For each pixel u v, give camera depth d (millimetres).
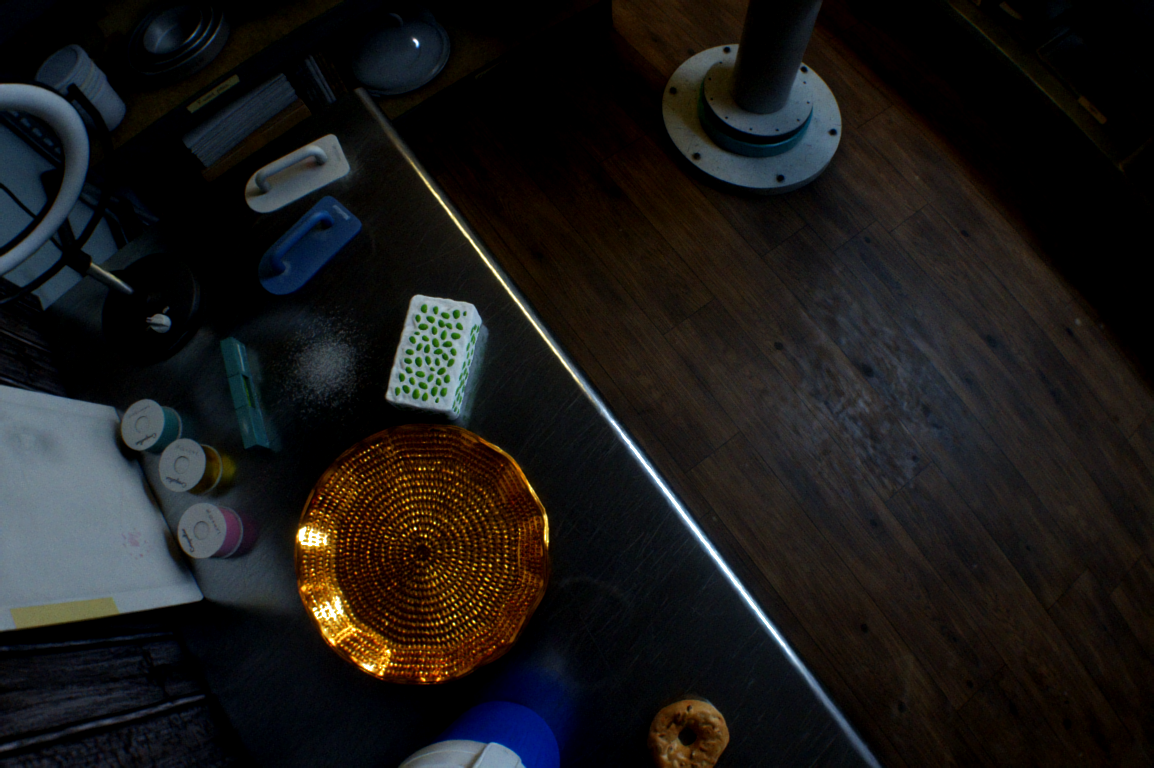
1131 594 1503
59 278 1014
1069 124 1587
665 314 1768
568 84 1989
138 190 1760
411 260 856
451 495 770
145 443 761
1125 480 1589
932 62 1982
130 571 663
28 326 831
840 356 1719
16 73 1263
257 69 1404
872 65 1981
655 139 1921
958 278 1768
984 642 1501
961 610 1526
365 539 759
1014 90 1948
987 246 1793
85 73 1184
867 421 1668
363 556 754
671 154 1904
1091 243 1787
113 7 1314
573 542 751
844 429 1665
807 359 1720
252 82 1425
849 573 1567
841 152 1890
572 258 1823
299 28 1386
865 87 1956
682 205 1856
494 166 1915
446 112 1977
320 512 757
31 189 1073
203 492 780
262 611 740
